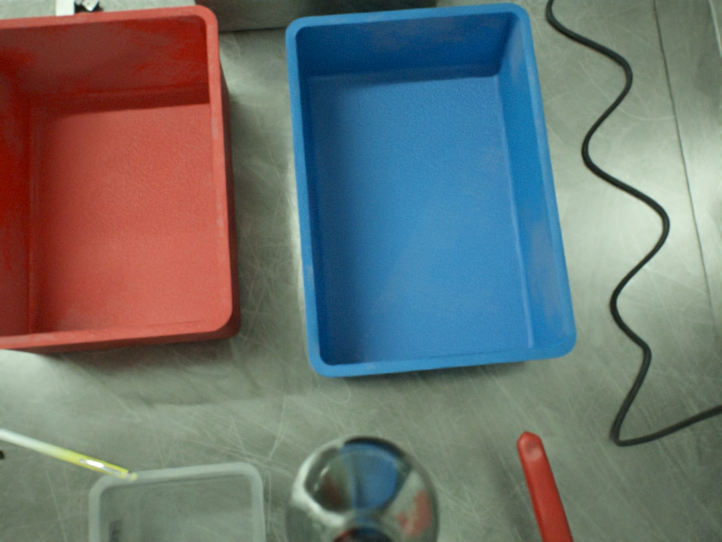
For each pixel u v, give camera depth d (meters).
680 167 0.726
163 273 0.693
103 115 0.725
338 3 0.717
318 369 0.590
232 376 0.678
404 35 0.680
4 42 0.634
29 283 0.686
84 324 0.682
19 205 0.683
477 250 0.701
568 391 0.679
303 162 0.627
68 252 0.695
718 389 0.681
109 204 0.706
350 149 0.721
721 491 0.662
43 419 0.667
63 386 0.674
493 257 0.700
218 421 0.669
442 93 0.734
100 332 0.564
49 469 0.658
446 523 0.653
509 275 0.697
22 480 0.656
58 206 0.705
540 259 0.649
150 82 0.719
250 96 0.735
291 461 0.663
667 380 0.682
